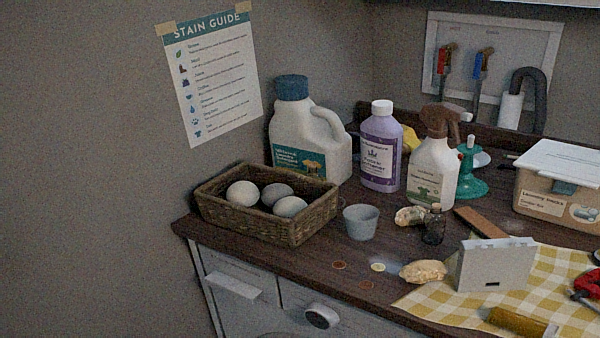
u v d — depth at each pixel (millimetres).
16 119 789
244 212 1008
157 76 954
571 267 936
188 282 1247
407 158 1314
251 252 1016
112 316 1099
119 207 1002
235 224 1056
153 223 1086
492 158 1295
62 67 812
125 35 873
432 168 1045
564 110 1281
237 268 1110
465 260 841
